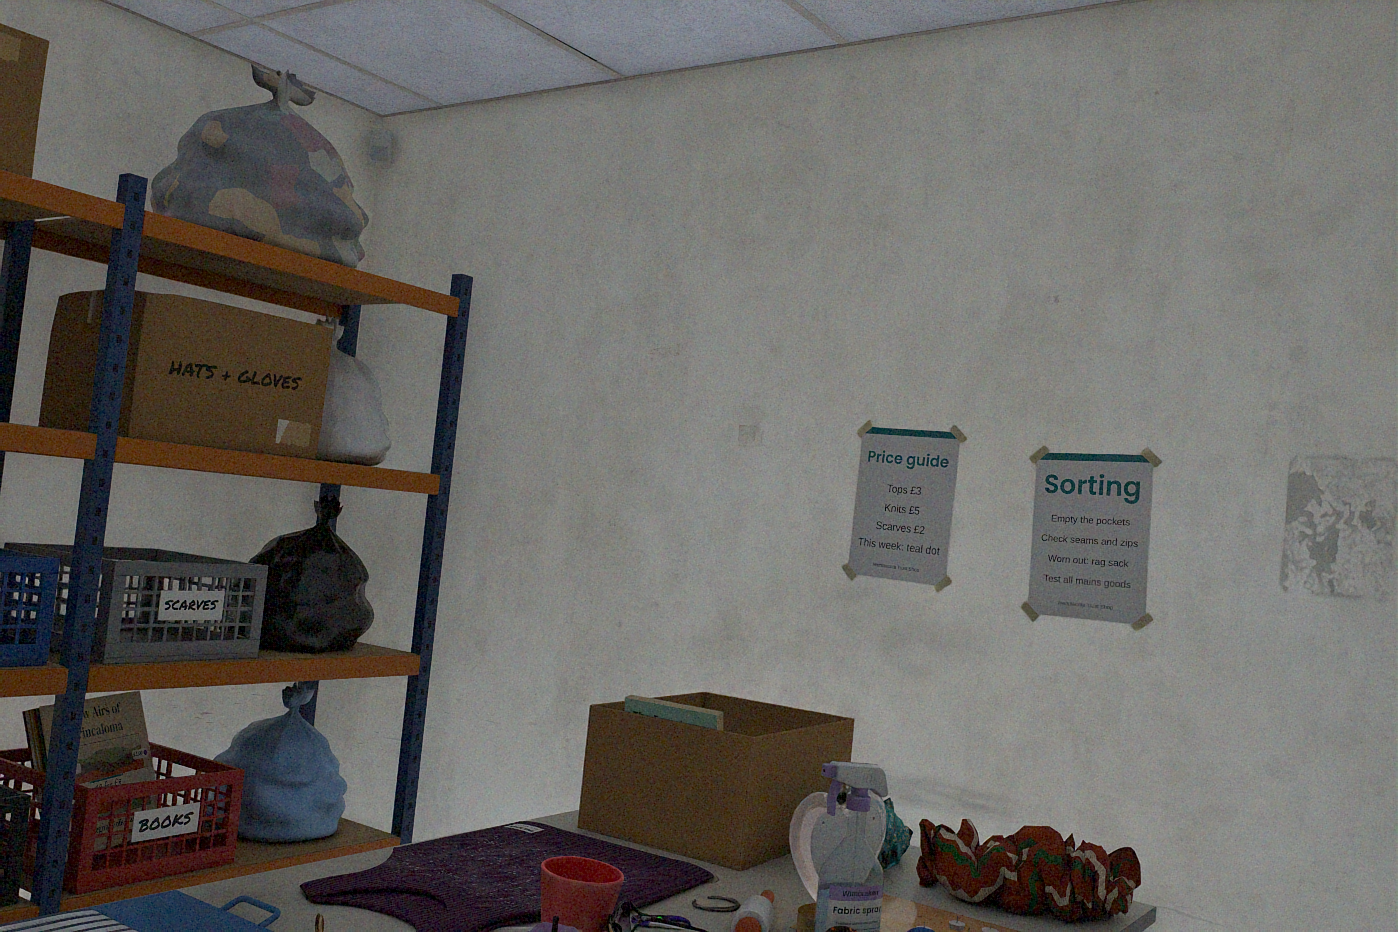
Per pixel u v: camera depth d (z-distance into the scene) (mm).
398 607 3273
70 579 2391
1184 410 2200
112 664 2450
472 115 3292
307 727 2990
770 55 2748
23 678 2295
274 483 3268
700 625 2733
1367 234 2062
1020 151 2419
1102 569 2252
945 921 1917
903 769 2434
